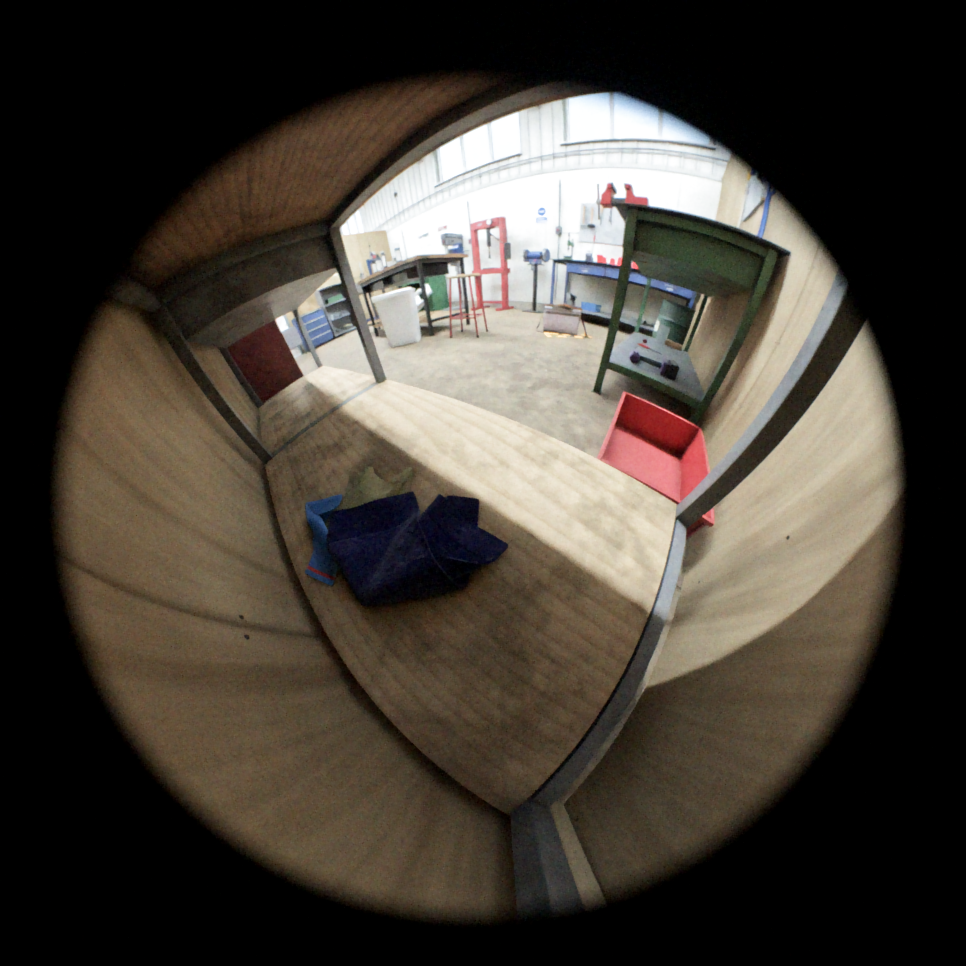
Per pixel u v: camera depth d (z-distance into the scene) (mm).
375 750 146
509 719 189
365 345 649
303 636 245
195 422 253
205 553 156
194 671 57
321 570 324
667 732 156
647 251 365
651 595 259
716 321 639
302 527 388
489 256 2391
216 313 218
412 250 3099
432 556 280
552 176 973
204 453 256
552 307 1606
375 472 463
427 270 1607
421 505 397
